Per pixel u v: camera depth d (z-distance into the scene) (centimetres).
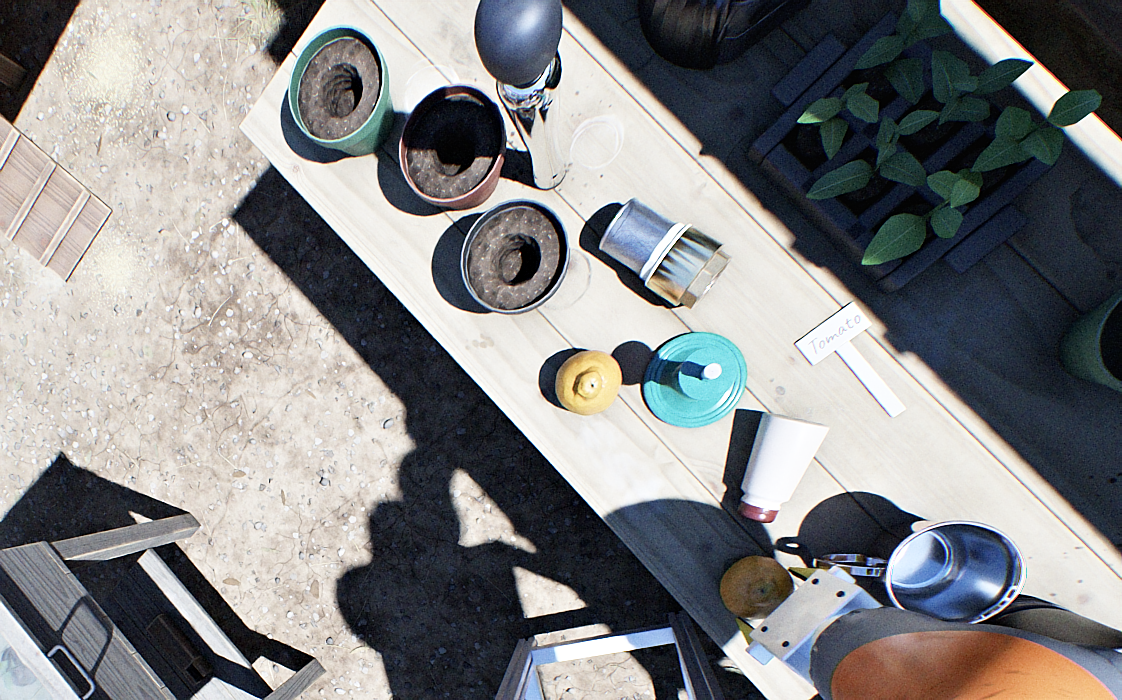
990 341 69.9
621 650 157.2
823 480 76.8
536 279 74.9
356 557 189.5
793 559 79.3
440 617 184.9
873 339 73.0
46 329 208.9
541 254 74.3
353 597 192.2
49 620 136.3
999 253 68.4
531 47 49.1
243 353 188.6
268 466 193.1
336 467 186.5
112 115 187.8
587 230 79.8
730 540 81.1
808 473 77.2
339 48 77.0
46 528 223.6
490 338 85.7
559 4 48.6
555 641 175.9
